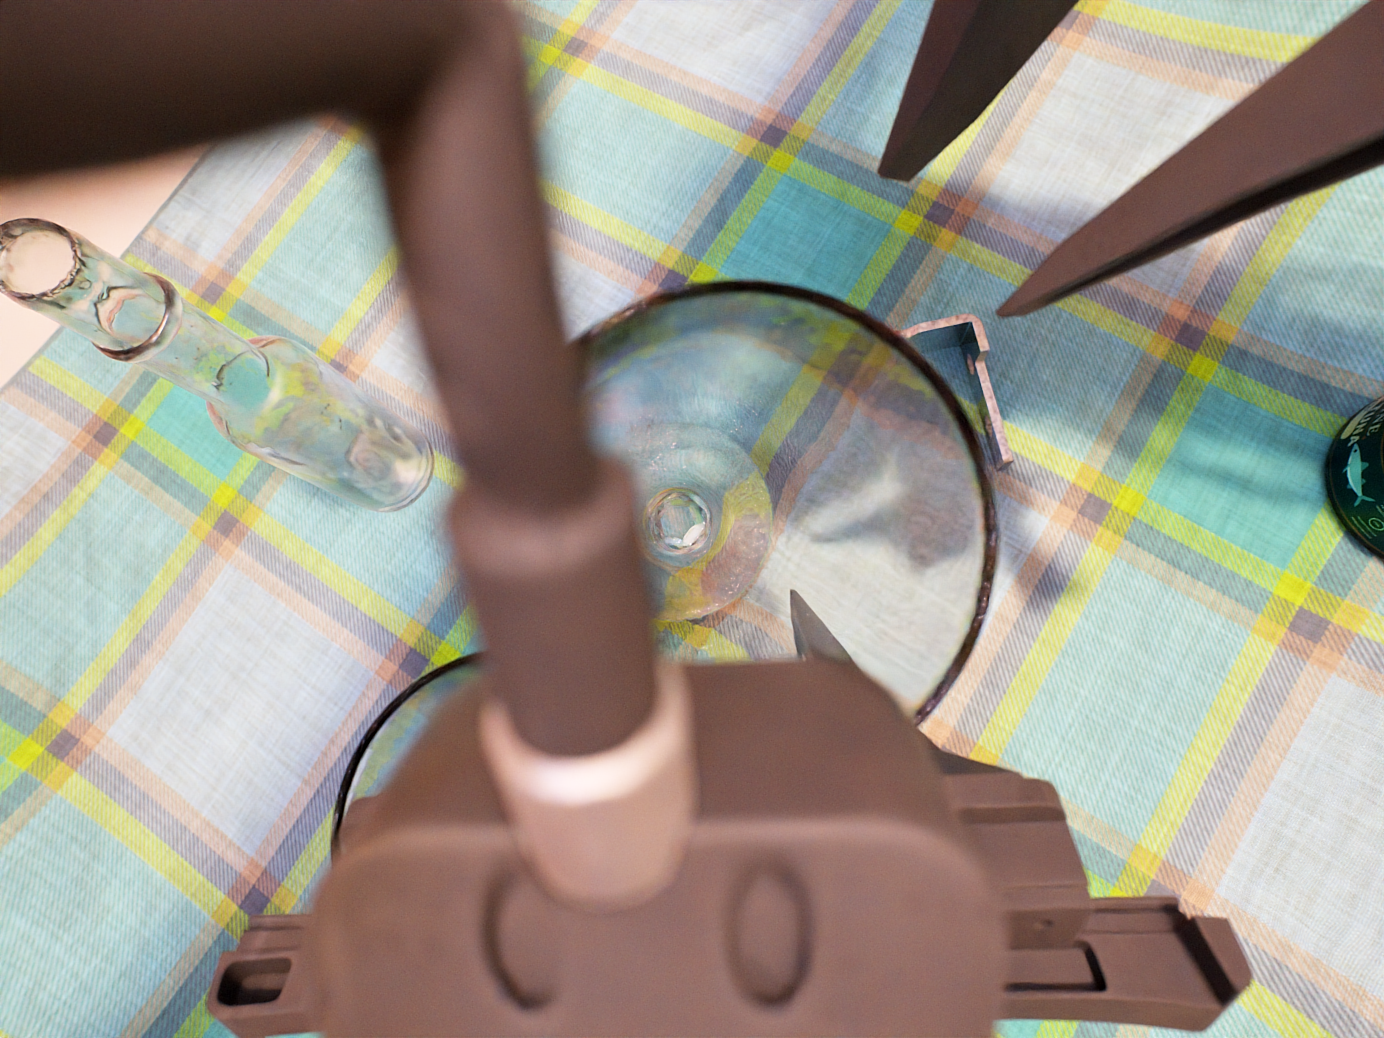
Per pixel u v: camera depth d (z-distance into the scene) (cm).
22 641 37.5
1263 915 28.8
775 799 5.1
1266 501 31.7
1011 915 12.3
